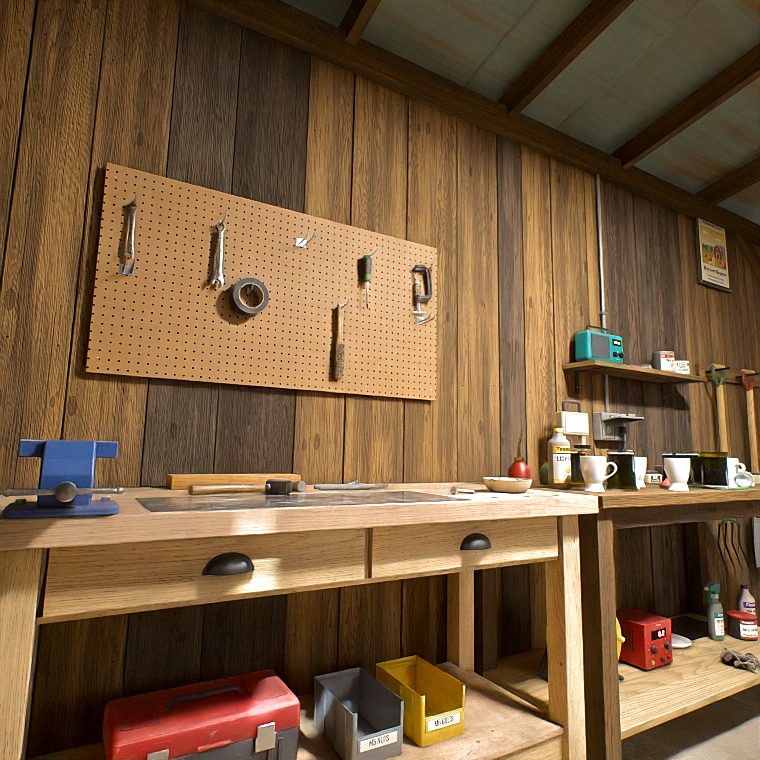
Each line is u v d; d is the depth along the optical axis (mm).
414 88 2118
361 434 1868
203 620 1545
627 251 2820
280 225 1776
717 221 3255
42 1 1504
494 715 1508
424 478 1986
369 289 1928
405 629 1872
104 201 1505
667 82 2460
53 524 857
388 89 2107
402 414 1966
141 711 1129
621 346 2496
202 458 1585
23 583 865
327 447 1798
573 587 1511
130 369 1490
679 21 2174
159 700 1184
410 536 1265
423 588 1929
